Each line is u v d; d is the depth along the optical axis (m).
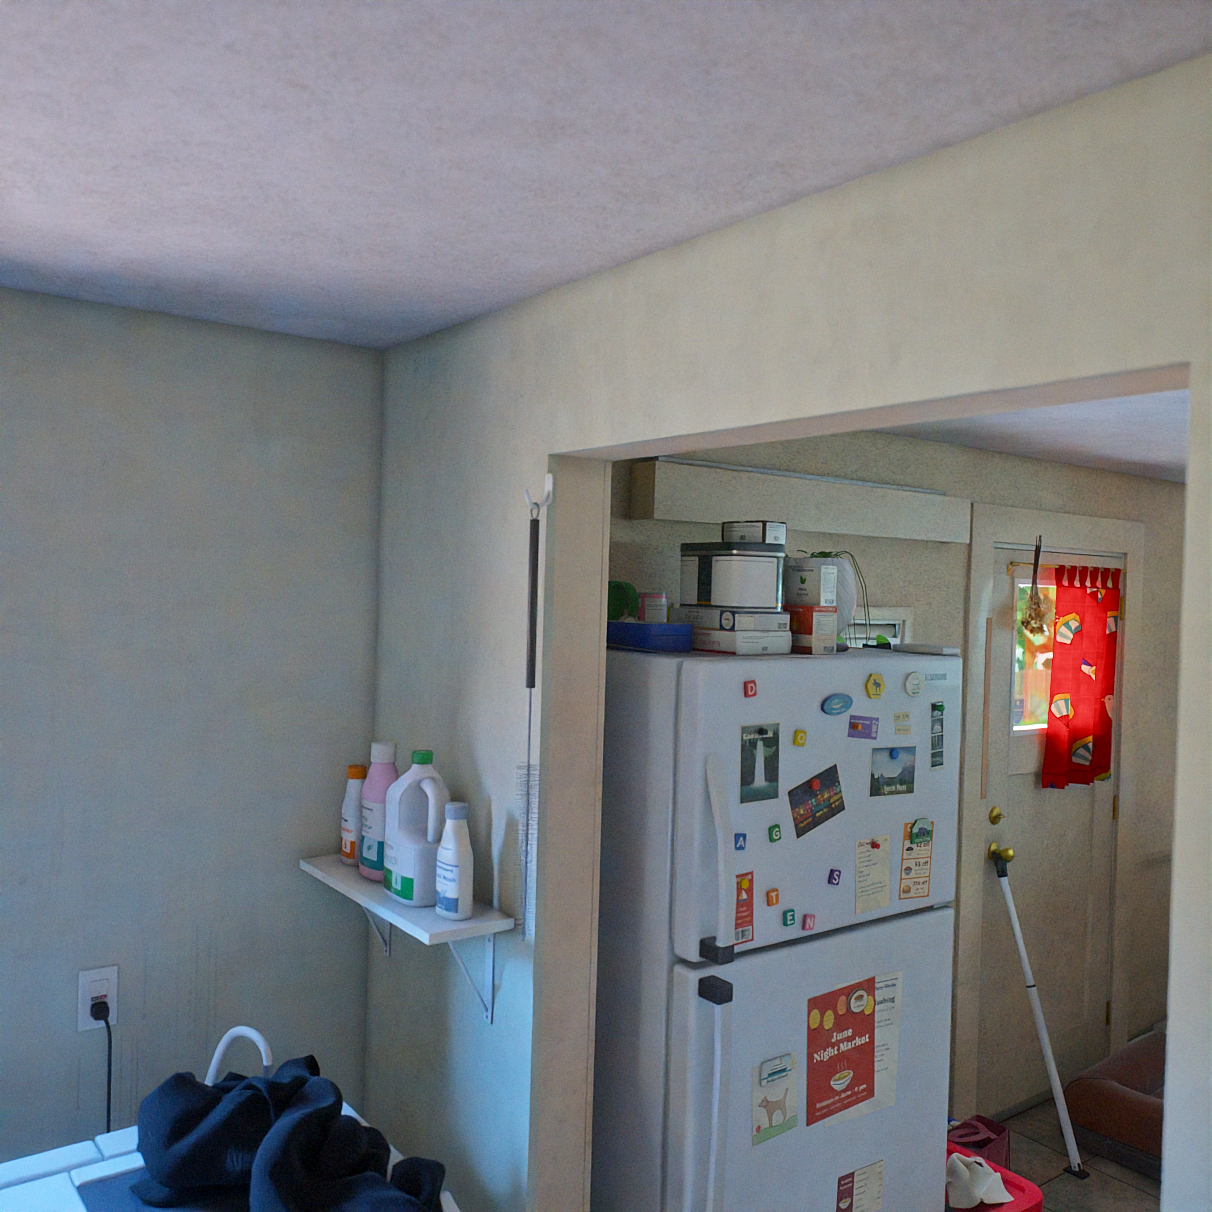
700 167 1.304
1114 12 0.934
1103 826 4.241
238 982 2.231
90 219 1.562
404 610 2.288
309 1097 1.719
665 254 1.619
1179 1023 1.004
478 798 2.030
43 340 1.987
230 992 2.222
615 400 1.712
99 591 2.055
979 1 0.923
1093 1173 3.544
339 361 2.327
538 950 1.877
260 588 2.238
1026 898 3.959
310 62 1.067
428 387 2.219
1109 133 1.073
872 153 1.248
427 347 2.225
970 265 1.197
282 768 2.275
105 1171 1.695
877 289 1.300
